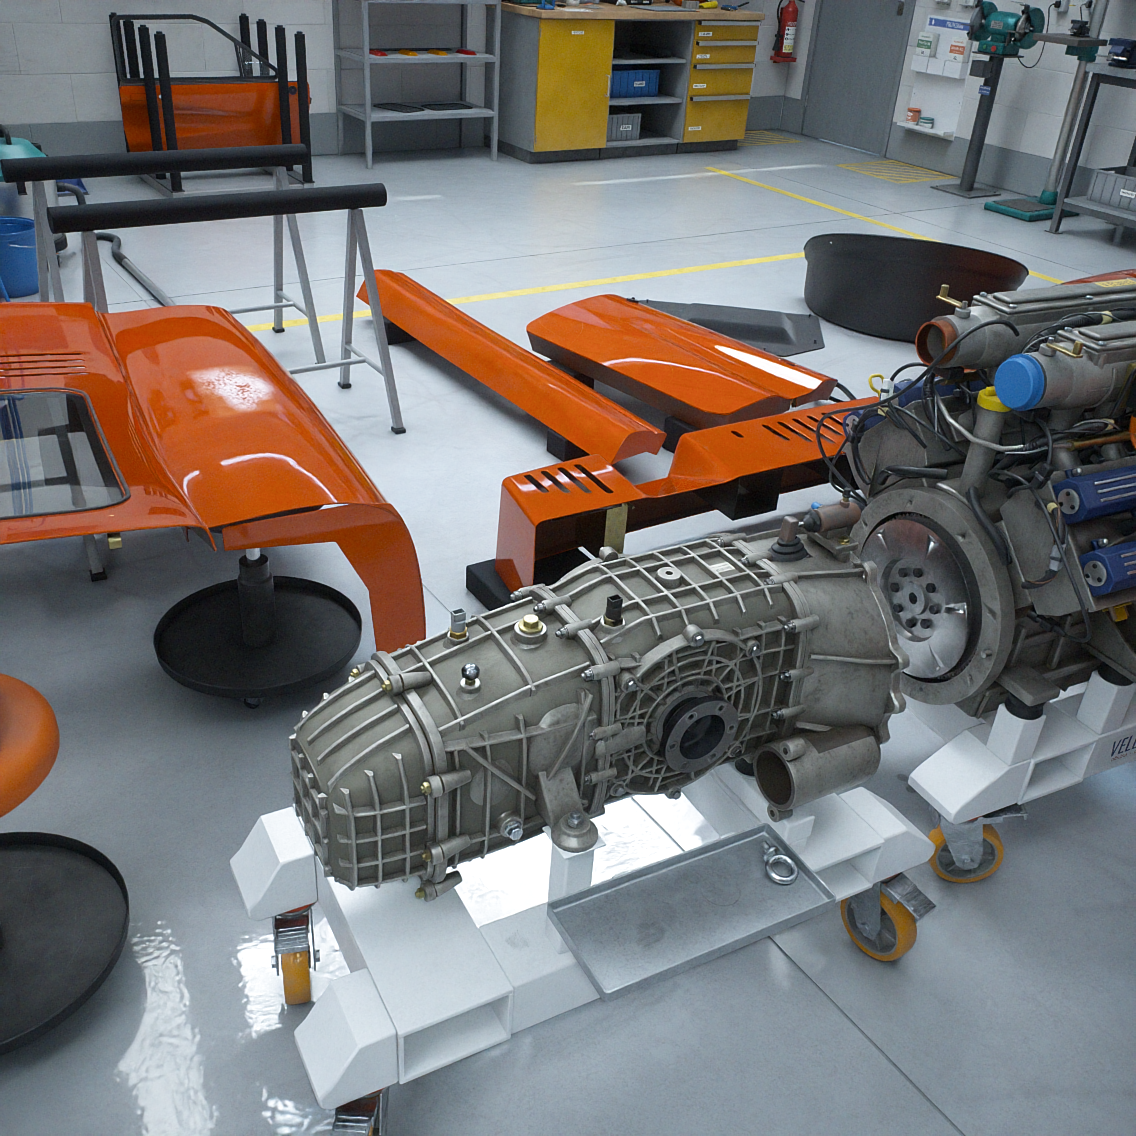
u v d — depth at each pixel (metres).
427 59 6.762
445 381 3.986
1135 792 2.297
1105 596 1.662
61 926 1.748
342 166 6.896
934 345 1.820
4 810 1.450
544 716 1.396
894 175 7.713
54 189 4.715
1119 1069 1.733
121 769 2.172
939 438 1.858
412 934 1.509
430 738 1.341
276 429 2.257
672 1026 1.750
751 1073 1.688
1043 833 2.176
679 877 1.458
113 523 1.454
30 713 1.552
